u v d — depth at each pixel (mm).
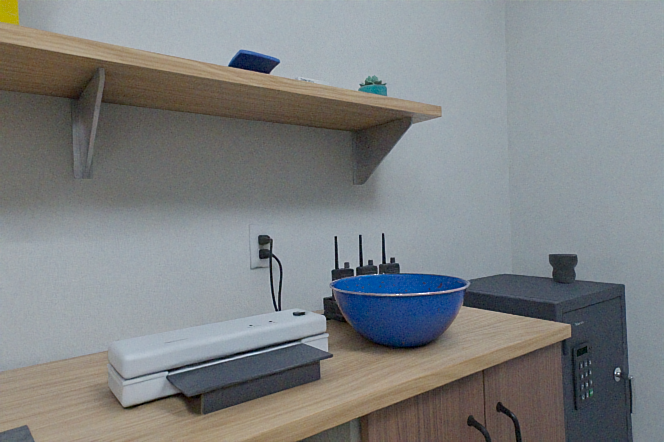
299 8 1305
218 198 1145
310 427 614
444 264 1673
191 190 1104
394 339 876
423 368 782
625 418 1503
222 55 1160
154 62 785
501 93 1914
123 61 756
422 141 1612
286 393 691
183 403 670
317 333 855
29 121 912
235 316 1167
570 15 1721
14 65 754
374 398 685
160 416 629
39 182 919
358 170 1412
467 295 1483
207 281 1124
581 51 1692
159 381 679
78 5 968
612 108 1614
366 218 1445
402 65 1557
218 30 1155
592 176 1671
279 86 935
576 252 1725
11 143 894
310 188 1316
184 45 1101
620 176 1599
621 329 1505
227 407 648
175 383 649
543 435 1008
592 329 1383
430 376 762
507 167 1932
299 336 830
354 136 1415
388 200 1506
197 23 1122
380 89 1244
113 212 999
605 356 1430
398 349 896
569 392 1290
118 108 1009
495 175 1879
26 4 914
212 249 1133
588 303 1368
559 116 1760
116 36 1011
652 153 1523
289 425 594
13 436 587
